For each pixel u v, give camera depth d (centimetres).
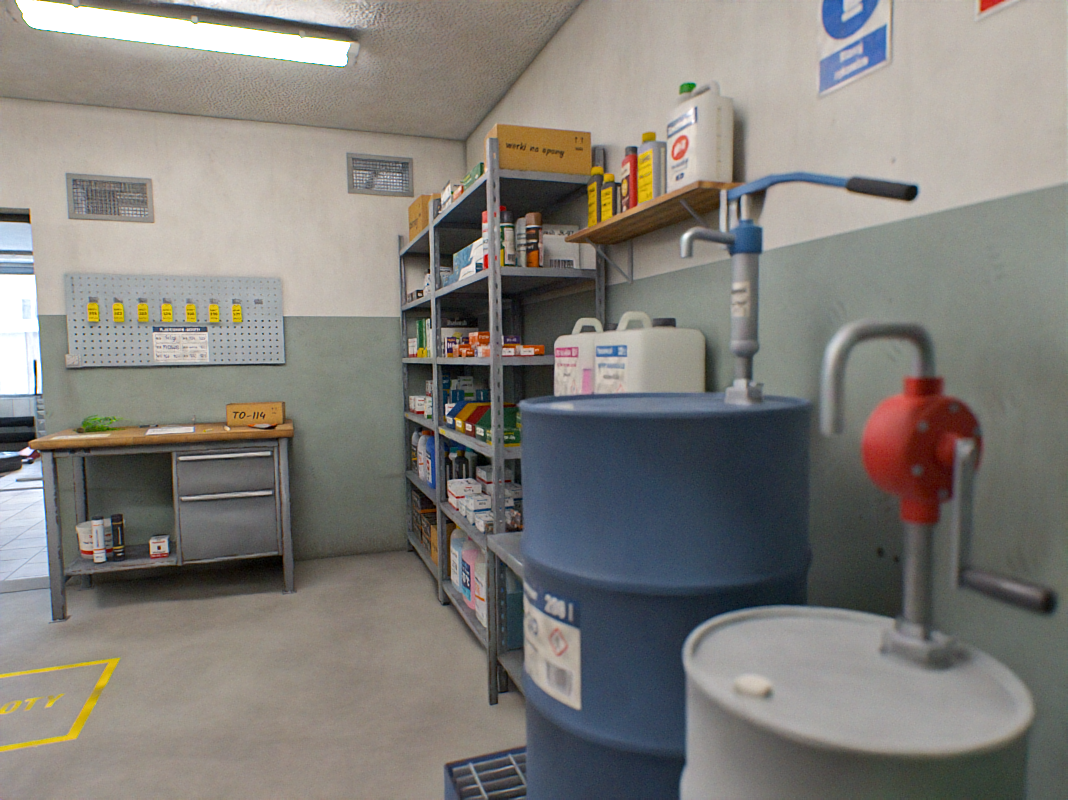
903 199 107.3
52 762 214.5
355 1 266.6
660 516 114.5
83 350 376.1
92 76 333.1
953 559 83.2
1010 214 115.4
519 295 344.5
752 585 116.0
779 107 166.9
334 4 268.6
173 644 302.4
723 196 149.4
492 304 243.3
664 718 117.1
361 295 426.1
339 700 250.8
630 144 237.5
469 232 365.0
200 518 349.7
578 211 280.7
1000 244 117.2
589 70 265.7
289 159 406.8
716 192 171.6
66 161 369.3
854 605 150.9
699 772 83.8
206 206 393.6
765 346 175.3
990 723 74.1
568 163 251.0
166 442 338.0
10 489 678.7
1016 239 114.6
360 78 340.1
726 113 173.2
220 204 396.0
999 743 68.6
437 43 303.3
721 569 115.1
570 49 281.8
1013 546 117.1
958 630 127.5
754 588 116.2
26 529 514.8
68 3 255.4
